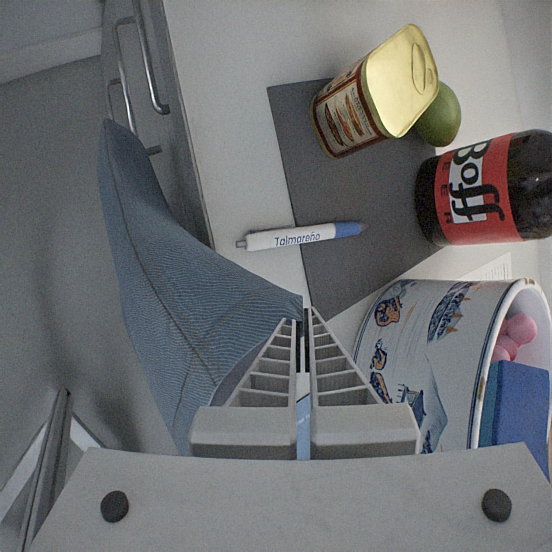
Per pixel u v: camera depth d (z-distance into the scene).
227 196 0.294
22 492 0.827
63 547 0.059
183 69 0.273
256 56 0.303
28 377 0.840
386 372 0.315
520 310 0.316
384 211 0.377
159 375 0.246
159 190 0.371
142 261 0.241
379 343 0.332
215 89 0.286
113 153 0.343
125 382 0.968
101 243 0.929
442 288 0.318
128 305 0.286
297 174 0.323
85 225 0.906
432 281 0.346
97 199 0.919
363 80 0.258
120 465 0.078
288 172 0.318
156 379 0.253
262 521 0.065
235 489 0.072
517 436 0.243
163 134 0.469
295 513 0.066
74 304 0.898
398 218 0.388
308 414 0.338
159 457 0.080
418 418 0.277
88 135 0.900
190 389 0.213
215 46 0.285
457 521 0.059
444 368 0.263
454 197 0.345
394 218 0.384
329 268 0.342
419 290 0.337
